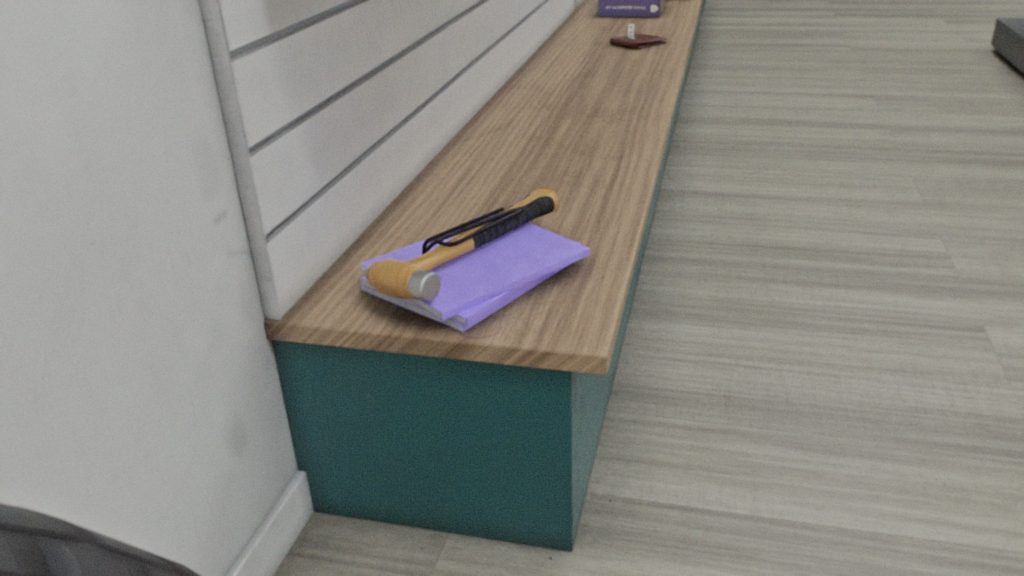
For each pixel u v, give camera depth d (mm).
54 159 642
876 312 1508
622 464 1169
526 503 1008
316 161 1019
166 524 817
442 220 1198
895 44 3333
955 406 1257
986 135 2332
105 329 711
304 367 991
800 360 1381
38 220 631
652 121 1574
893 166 2147
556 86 1822
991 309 1502
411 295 913
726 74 3020
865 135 2370
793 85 2858
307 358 983
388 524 1083
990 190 1985
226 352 895
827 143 2322
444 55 1448
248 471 959
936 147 2261
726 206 1959
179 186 794
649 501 1102
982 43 3294
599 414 1189
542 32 2191
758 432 1220
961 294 1554
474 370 932
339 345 949
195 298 833
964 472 1129
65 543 131
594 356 874
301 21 976
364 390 985
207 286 851
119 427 739
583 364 881
